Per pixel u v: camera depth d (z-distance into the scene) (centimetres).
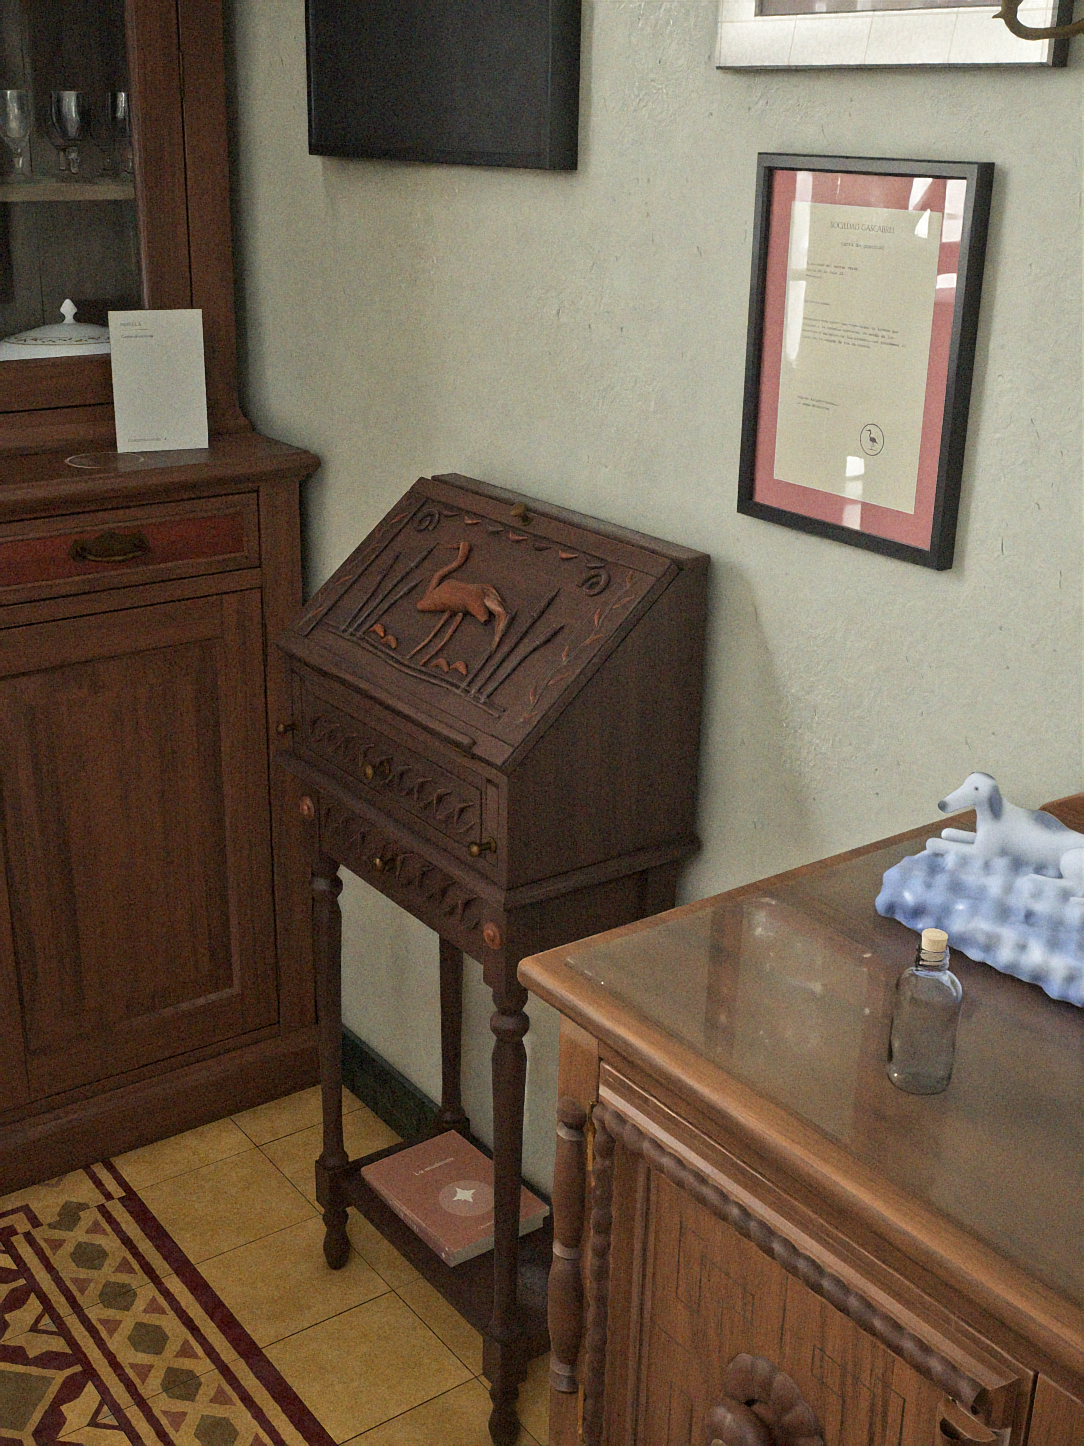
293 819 247.5
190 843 238.5
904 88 138.4
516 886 163.7
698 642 168.8
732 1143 104.1
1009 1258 86.4
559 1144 120.9
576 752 163.2
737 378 161.5
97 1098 241.2
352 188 212.7
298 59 217.5
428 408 207.9
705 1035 106.9
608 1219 114.7
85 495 211.2
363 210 211.5
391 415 215.5
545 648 165.5
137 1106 244.5
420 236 202.0
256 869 246.4
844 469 151.0
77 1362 204.4
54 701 219.6
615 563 167.7
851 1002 111.2
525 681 164.0
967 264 134.3
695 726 172.1
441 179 196.0
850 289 146.2
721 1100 100.2
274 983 254.5
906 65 135.1
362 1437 193.8
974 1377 88.5
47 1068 235.2
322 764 191.2
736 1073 102.7
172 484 217.9
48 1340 207.9
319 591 193.8
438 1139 220.7
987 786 120.0
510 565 177.6
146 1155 245.2
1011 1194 91.6
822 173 146.2
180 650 229.2
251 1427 194.9
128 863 233.4
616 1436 121.0
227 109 236.1
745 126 154.1
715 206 159.4
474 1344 208.8
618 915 177.0
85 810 227.0
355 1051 258.1
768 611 164.2
